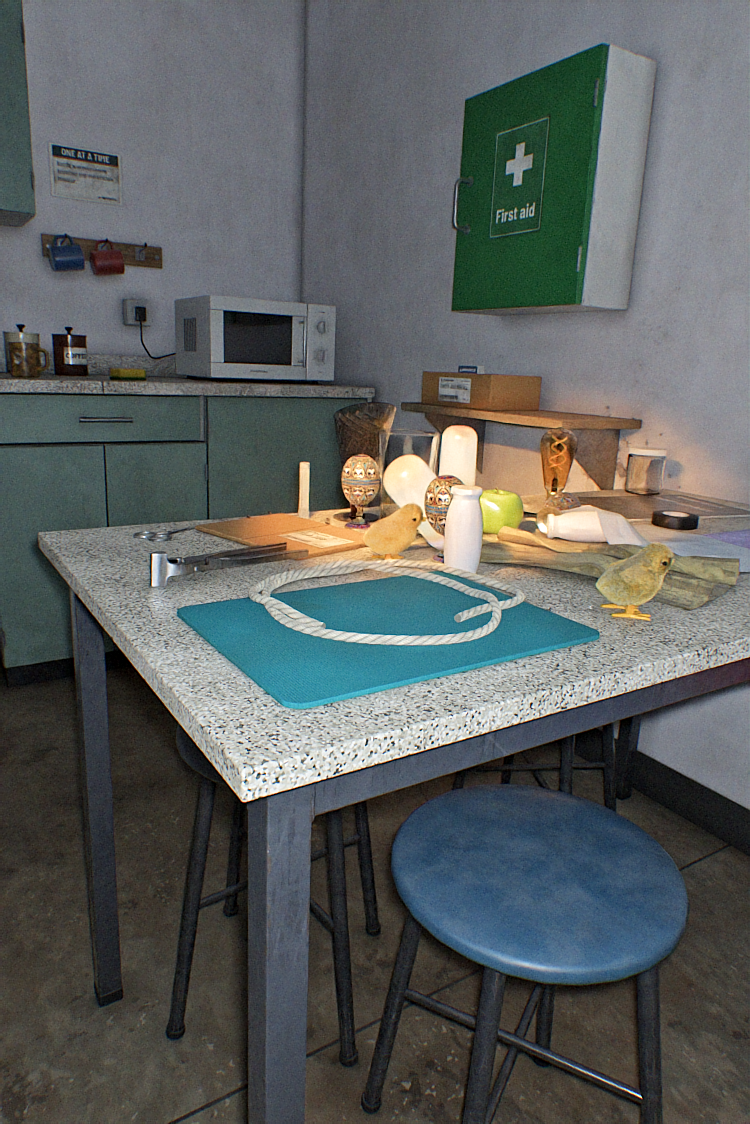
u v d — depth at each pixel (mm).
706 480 1604
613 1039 1149
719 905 1452
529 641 669
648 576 747
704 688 760
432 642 646
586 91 1557
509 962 693
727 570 876
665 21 1577
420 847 839
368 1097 1017
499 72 1990
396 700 551
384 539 914
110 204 2592
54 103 2436
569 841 861
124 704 2179
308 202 2906
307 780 476
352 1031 1084
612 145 1586
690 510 1371
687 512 1349
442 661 615
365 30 2477
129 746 1947
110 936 1147
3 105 2118
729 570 919
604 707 679
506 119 1755
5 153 2147
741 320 1504
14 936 1301
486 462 2191
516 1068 1094
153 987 1208
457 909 746
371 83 2479
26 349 2149
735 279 1506
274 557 881
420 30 2243
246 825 1638
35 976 1219
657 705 723
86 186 2538
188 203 2726
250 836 533
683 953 1327
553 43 1830
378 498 2700
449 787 1820
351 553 973
